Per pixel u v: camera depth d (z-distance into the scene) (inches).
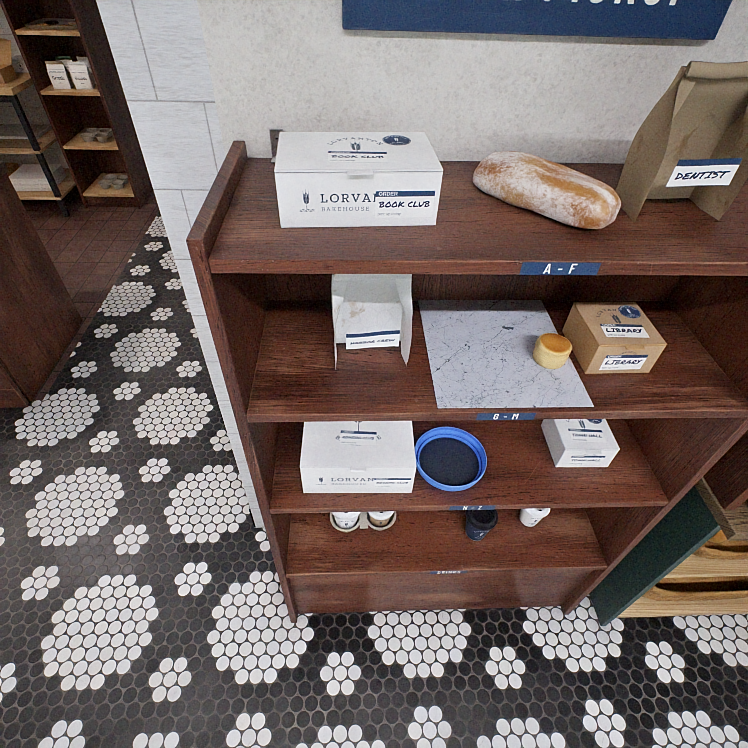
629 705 58.94
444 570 53.89
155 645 62.14
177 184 35.43
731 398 35.60
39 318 93.78
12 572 68.28
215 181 28.20
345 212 26.46
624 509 51.40
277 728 56.26
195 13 28.21
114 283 120.15
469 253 25.39
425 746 55.46
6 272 84.78
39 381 93.69
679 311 42.72
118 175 151.55
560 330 40.83
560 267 25.30
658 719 57.99
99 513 75.21
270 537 46.22
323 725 56.59
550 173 28.08
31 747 54.34
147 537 72.61
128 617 64.46
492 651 62.80
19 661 60.39
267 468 41.66
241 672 60.24
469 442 47.97
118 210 148.26
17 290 87.58
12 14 115.38
